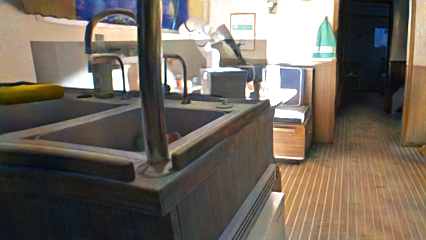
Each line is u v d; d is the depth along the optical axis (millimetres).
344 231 1579
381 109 5253
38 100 722
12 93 665
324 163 2618
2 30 1082
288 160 2569
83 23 1446
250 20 3028
